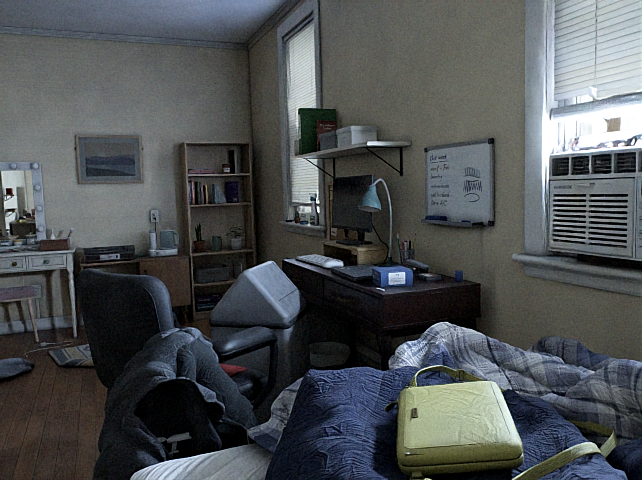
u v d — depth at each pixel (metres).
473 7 2.242
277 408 1.153
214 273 5.152
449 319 2.137
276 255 4.980
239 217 5.450
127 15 4.386
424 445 0.773
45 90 4.746
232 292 2.356
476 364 1.233
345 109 3.433
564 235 1.744
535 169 1.960
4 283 4.738
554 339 1.431
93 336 1.863
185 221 5.150
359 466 0.783
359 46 3.200
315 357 2.940
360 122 3.252
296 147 3.627
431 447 0.766
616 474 0.627
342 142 3.036
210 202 5.328
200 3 4.161
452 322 2.173
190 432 1.248
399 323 2.055
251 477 0.979
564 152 1.894
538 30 1.907
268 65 4.840
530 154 1.976
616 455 0.862
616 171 1.623
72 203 4.895
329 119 3.543
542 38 1.896
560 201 1.751
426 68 2.582
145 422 1.214
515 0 2.021
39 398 3.218
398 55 2.805
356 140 2.923
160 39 5.039
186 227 5.116
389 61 2.894
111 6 4.166
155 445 1.172
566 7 1.836
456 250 2.455
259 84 5.133
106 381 1.889
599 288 1.747
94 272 1.831
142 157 5.092
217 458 1.063
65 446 2.589
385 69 2.938
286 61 4.466
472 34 2.258
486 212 2.233
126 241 5.094
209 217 5.336
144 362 1.268
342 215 3.071
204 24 4.684
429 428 0.815
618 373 1.007
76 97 4.842
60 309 4.924
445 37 2.429
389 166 2.966
